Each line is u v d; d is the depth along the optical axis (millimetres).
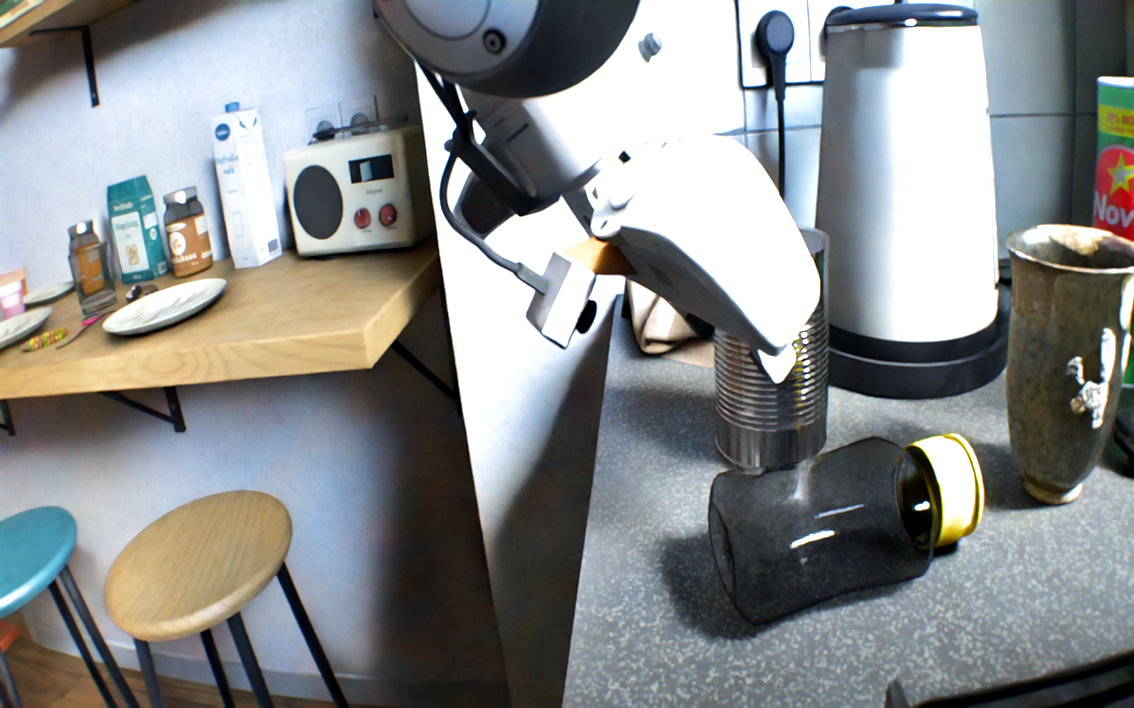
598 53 196
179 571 869
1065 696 164
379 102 1134
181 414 1363
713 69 658
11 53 1183
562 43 184
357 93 1134
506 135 315
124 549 920
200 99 1168
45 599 1648
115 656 1637
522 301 758
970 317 440
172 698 1554
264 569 861
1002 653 249
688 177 298
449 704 1482
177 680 1604
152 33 1141
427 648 1456
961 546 313
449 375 1261
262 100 1156
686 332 545
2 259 1333
